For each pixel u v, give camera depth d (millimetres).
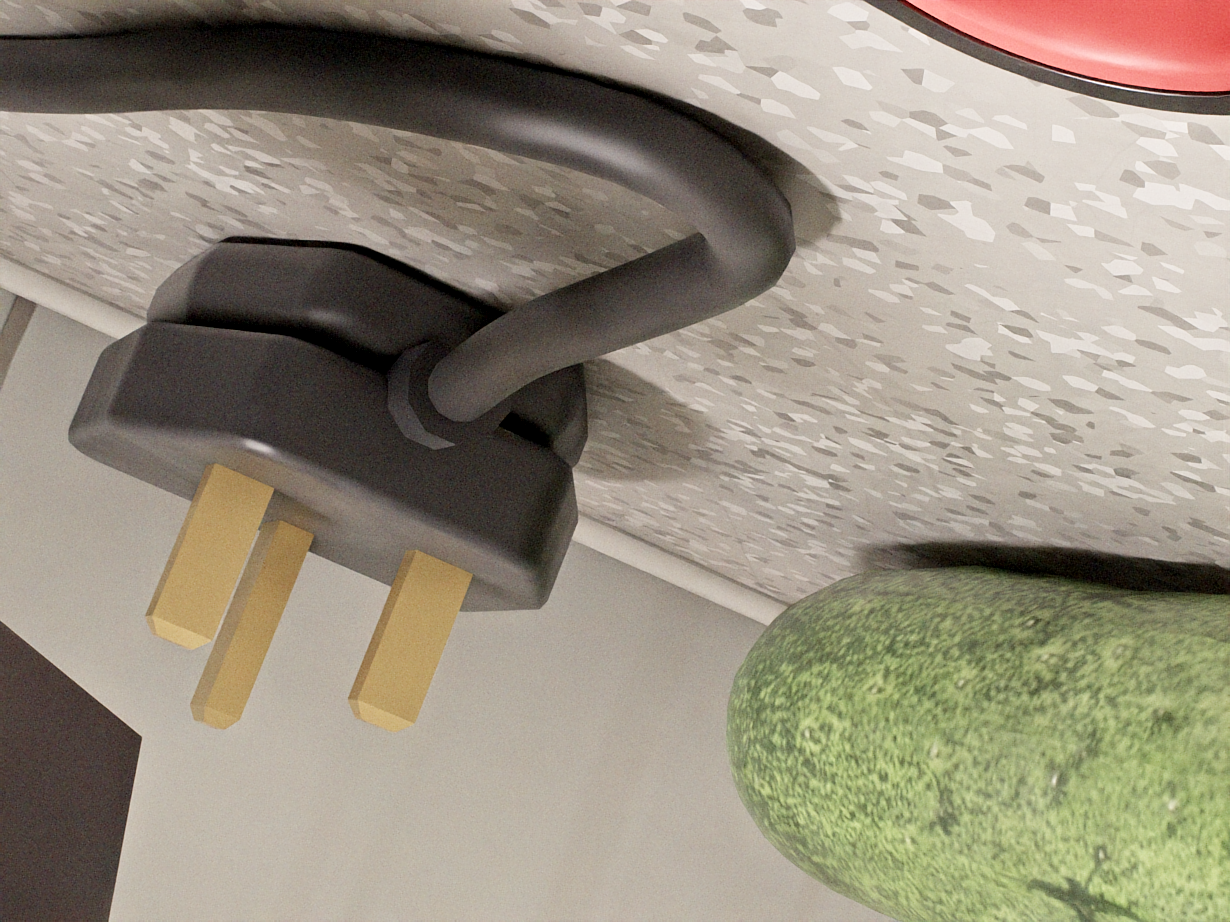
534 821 367
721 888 376
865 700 278
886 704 275
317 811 357
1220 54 136
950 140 180
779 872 379
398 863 361
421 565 280
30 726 105
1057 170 178
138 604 351
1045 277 200
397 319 264
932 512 286
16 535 346
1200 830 239
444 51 198
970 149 180
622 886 371
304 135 236
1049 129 172
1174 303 195
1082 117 168
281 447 258
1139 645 255
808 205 204
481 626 366
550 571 282
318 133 234
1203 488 239
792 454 284
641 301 214
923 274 210
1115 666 255
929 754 268
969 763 264
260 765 355
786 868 379
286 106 206
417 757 362
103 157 270
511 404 268
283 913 355
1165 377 212
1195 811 240
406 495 262
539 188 225
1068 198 183
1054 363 219
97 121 257
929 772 268
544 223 235
